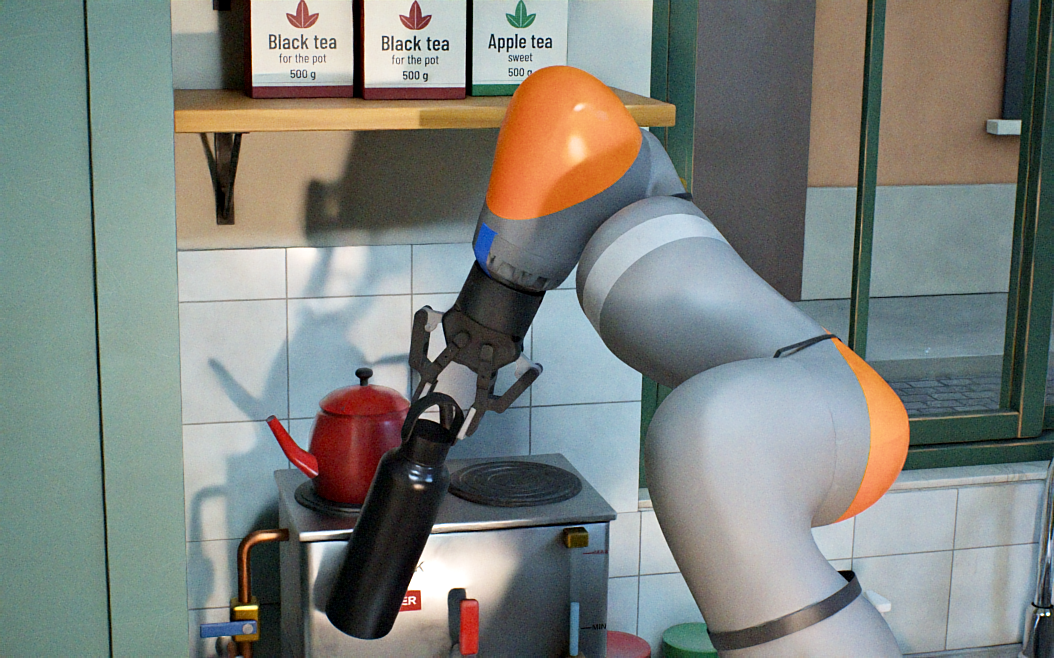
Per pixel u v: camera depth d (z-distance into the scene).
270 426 1.863
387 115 1.822
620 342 1.449
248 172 2.041
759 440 1.282
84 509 1.578
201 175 2.029
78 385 1.552
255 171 2.043
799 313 1.422
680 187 1.615
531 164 1.577
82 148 1.508
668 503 1.300
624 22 2.112
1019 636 2.436
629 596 2.273
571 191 1.580
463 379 2.152
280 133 2.040
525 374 1.681
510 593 1.898
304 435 2.118
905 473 2.383
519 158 1.585
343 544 1.839
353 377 2.117
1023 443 2.439
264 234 2.062
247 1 1.887
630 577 2.267
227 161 2.025
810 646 1.266
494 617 1.900
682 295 1.417
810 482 1.295
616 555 2.255
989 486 2.372
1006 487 2.377
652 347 1.432
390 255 2.095
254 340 2.078
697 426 1.285
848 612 1.282
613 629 2.278
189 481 2.096
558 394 2.187
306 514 1.879
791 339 1.393
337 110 1.808
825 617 1.269
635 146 1.598
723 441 1.278
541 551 1.896
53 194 1.511
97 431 1.566
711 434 1.280
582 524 1.903
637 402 2.215
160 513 1.588
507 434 2.182
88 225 1.524
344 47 1.906
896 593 2.371
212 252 2.042
